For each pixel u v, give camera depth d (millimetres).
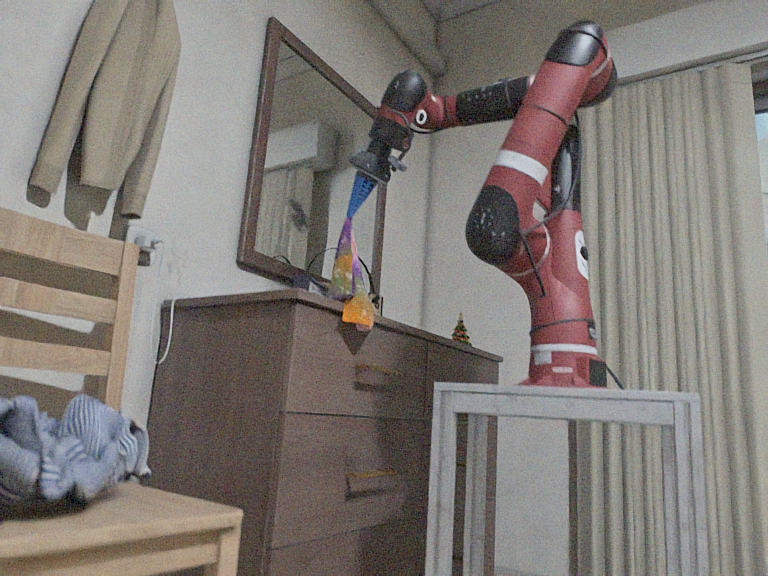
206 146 1521
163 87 1305
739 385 1685
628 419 941
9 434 707
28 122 1132
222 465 1142
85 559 678
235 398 1165
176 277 1413
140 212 1241
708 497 1650
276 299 1148
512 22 2590
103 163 1159
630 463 1790
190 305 1297
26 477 664
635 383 1837
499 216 1053
